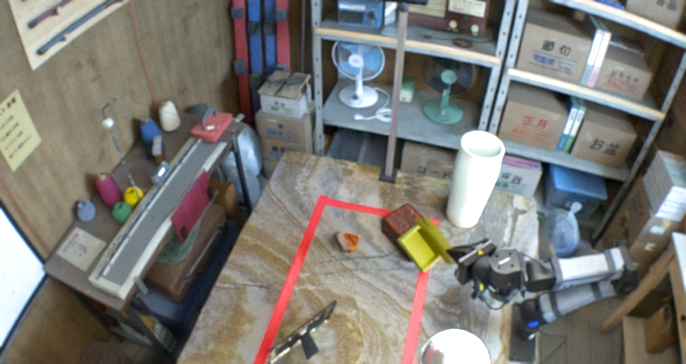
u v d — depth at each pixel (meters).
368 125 2.259
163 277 1.751
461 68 2.096
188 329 1.830
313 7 1.837
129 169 1.733
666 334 1.558
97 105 1.539
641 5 1.378
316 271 1.205
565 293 0.906
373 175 1.480
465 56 1.783
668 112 1.760
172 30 1.914
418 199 1.401
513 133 2.059
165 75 1.966
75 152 1.468
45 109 1.254
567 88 1.711
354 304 1.129
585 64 1.668
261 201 1.393
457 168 1.181
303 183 1.452
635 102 1.684
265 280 1.181
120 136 1.737
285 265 1.218
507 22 1.612
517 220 1.334
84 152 1.522
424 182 1.457
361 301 1.136
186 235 1.572
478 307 1.113
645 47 1.786
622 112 1.938
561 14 1.887
